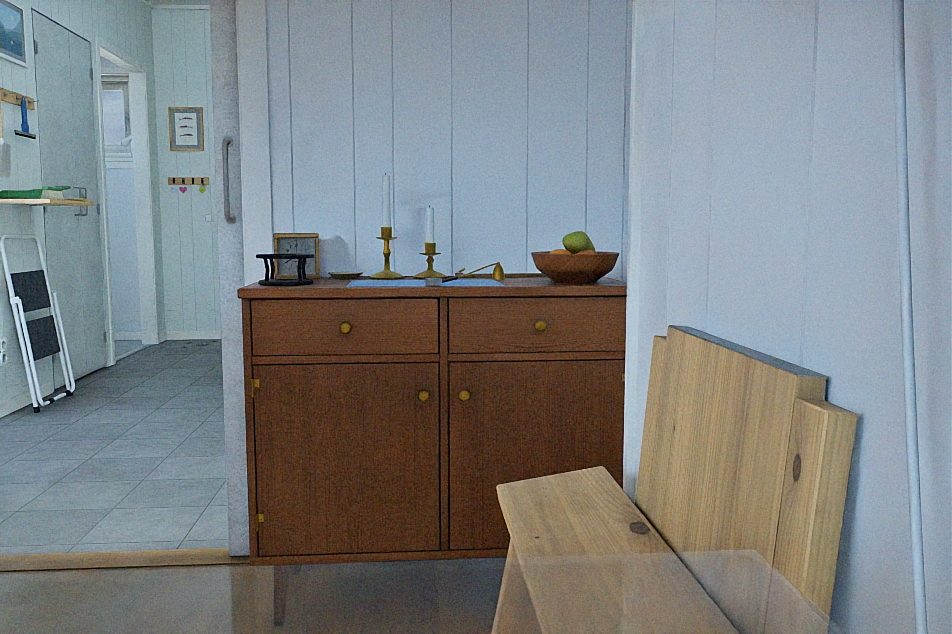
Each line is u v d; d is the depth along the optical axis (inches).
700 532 22.71
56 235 180.68
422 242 85.13
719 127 24.41
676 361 25.77
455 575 84.64
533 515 28.66
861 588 16.96
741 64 22.77
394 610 76.93
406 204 84.55
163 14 250.32
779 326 20.59
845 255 17.45
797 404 17.83
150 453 130.23
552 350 71.82
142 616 75.78
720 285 24.46
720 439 21.84
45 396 173.76
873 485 16.48
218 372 202.50
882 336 16.12
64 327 184.40
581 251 73.83
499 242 85.79
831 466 16.76
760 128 21.58
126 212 255.95
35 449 132.61
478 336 71.14
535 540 26.49
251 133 82.14
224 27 82.70
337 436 71.10
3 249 154.70
